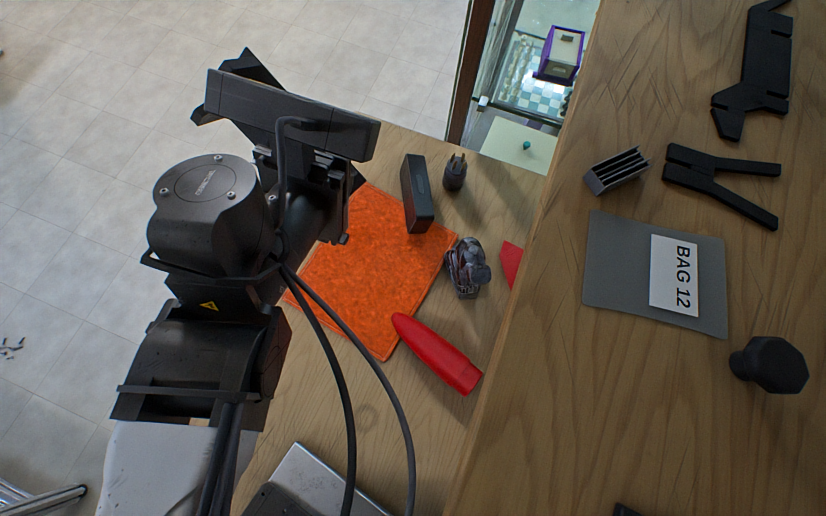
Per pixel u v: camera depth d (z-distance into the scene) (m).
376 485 0.576
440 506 0.568
